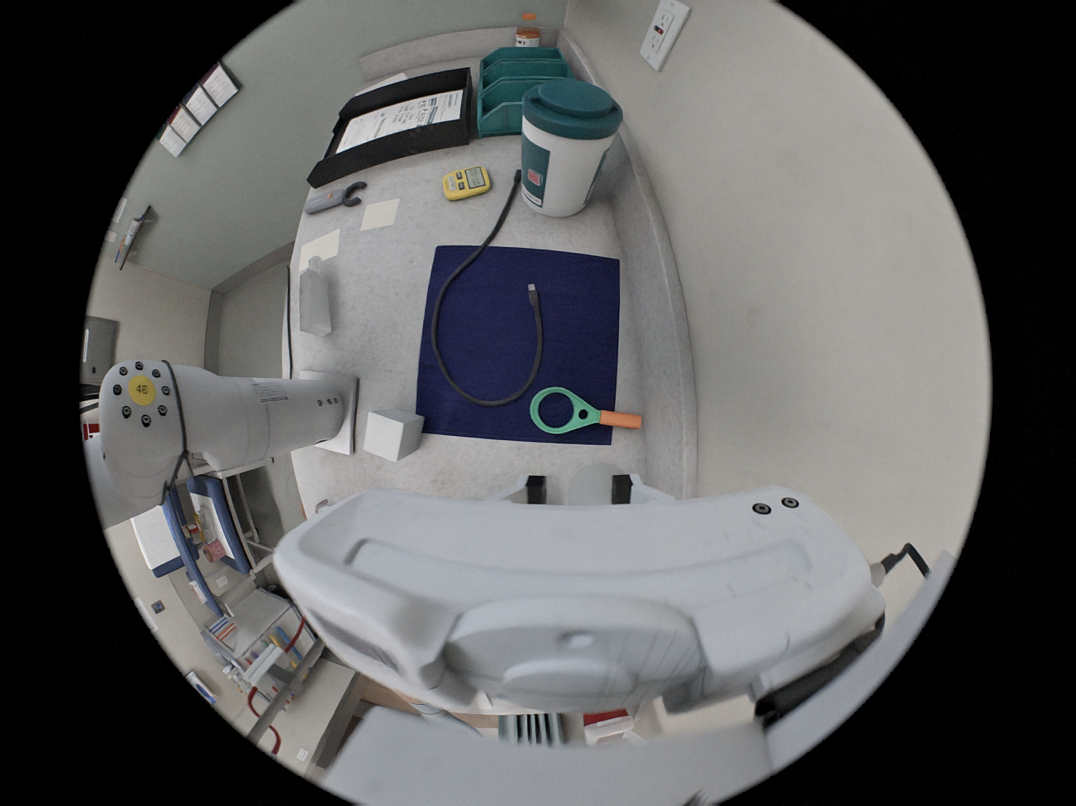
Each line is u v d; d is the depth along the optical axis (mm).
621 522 81
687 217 220
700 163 169
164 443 52
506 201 349
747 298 170
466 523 85
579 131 184
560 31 260
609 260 358
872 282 58
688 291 252
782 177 94
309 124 378
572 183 273
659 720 200
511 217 349
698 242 215
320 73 205
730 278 185
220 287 954
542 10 193
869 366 70
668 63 121
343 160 287
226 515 626
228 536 592
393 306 338
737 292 181
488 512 92
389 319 338
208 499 574
